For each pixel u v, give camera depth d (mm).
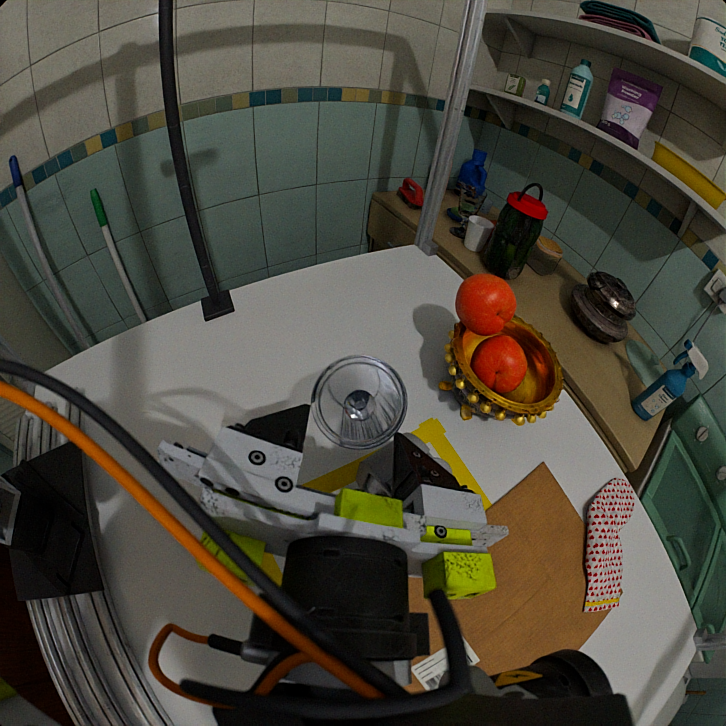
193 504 57
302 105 637
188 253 840
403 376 464
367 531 106
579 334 656
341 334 503
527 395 415
